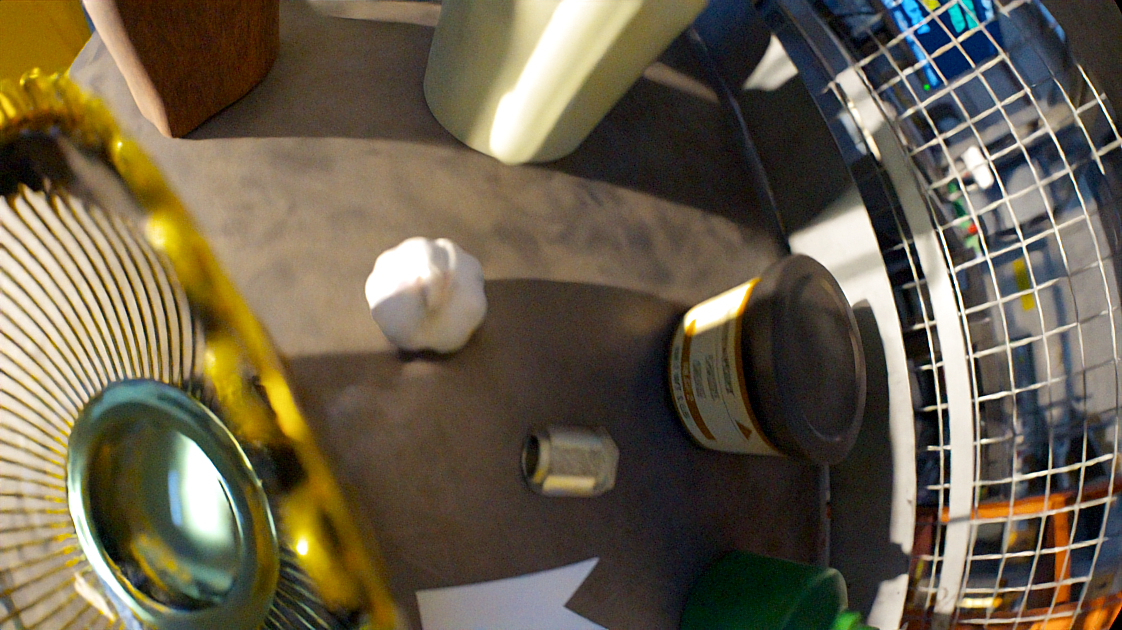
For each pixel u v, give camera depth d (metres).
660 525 0.198
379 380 0.160
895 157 0.319
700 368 0.192
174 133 0.129
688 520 0.206
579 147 0.247
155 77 0.095
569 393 0.197
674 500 0.206
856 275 0.270
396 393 0.162
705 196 0.292
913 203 0.306
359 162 0.181
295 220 0.160
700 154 0.308
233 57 0.127
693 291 0.255
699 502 0.213
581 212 0.232
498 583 0.154
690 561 0.199
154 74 0.094
